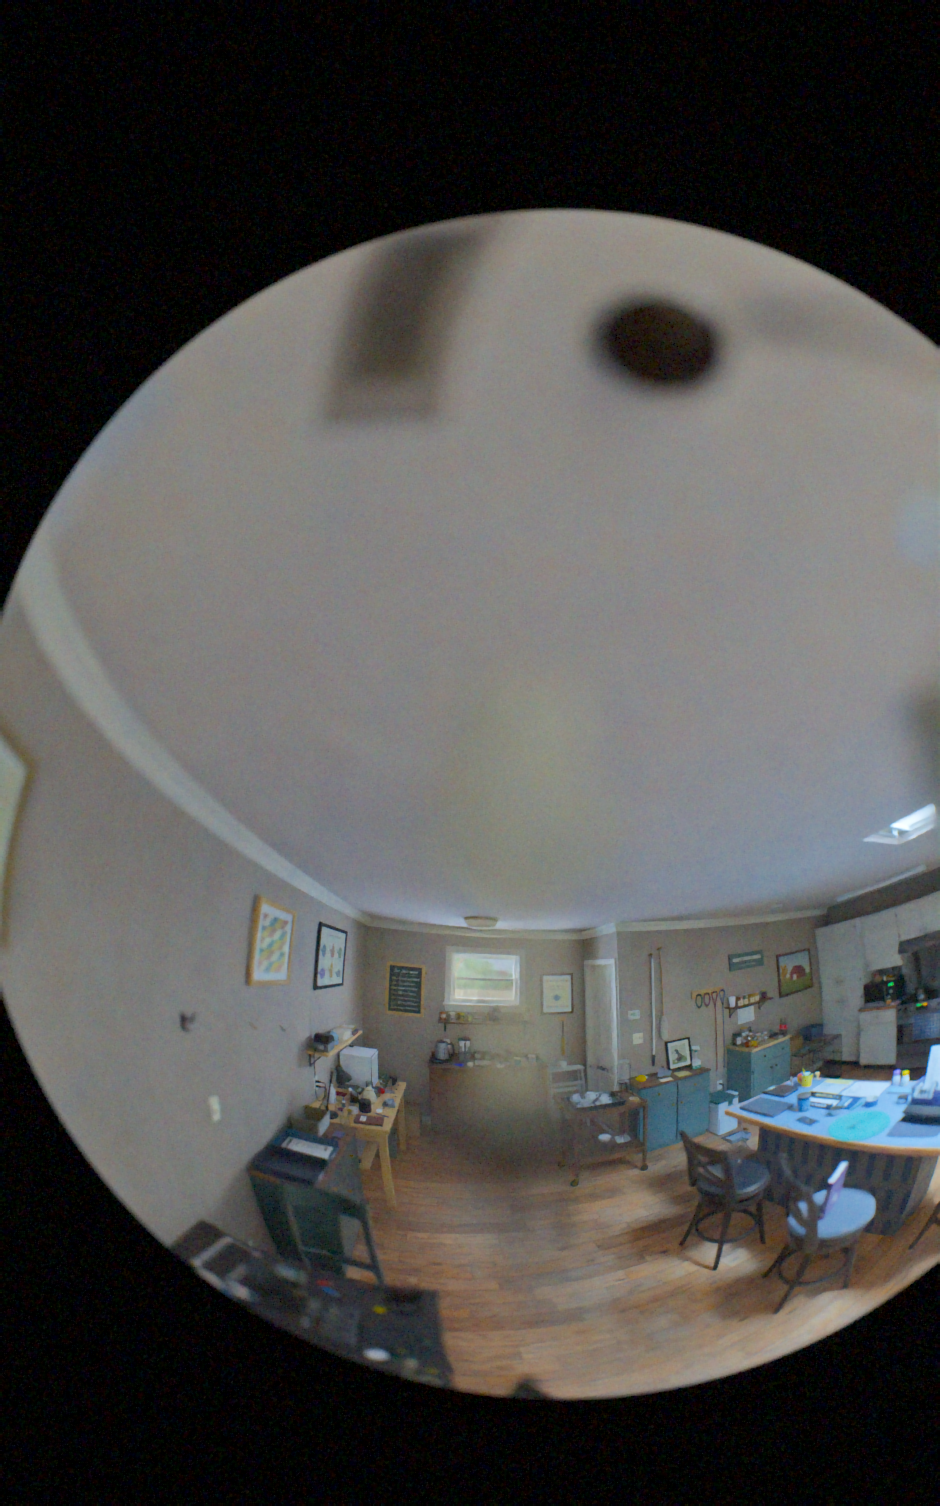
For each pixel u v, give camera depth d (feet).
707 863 5.308
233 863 3.736
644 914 10.217
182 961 2.349
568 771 0.533
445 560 1.208
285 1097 4.033
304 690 1.785
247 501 0.709
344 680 1.765
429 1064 9.840
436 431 0.714
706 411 0.631
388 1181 4.513
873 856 5.908
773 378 0.431
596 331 0.387
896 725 0.621
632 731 2.311
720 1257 2.267
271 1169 2.138
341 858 4.969
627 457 0.840
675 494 0.954
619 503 1.010
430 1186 5.461
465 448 0.792
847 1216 1.339
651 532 1.113
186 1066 1.818
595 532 1.128
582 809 0.514
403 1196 4.712
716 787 3.027
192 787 2.627
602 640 1.636
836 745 2.364
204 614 1.104
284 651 1.490
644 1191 5.534
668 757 2.594
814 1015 12.393
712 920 12.828
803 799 3.271
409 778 2.811
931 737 0.497
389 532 1.050
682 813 3.531
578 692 1.977
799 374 0.372
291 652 1.508
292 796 3.042
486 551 1.190
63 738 0.723
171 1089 1.369
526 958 0.517
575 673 1.842
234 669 1.506
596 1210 4.886
